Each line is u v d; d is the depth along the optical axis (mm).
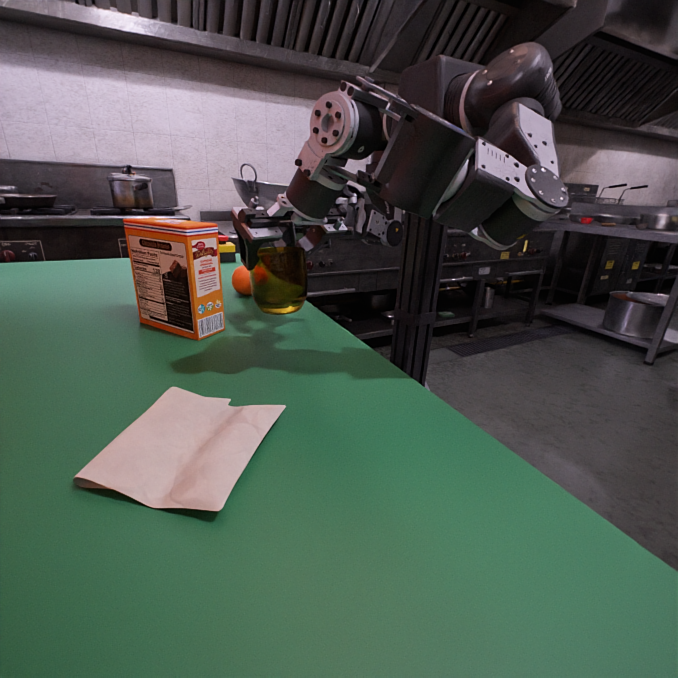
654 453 1610
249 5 1907
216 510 270
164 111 2148
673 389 2163
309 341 606
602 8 2215
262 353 556
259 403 429
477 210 398
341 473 328
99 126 2039
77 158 2043
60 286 855
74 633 205
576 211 3383
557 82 3015
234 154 2392
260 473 325
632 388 2156
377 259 2171
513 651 205
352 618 218
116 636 205
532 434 1707
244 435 341
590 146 3914
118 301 767
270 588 232
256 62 2205
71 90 1938
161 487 302
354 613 220
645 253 3693
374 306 2757
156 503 288
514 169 384
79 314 685
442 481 324
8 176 1904
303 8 1999
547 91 483
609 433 1735
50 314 679
